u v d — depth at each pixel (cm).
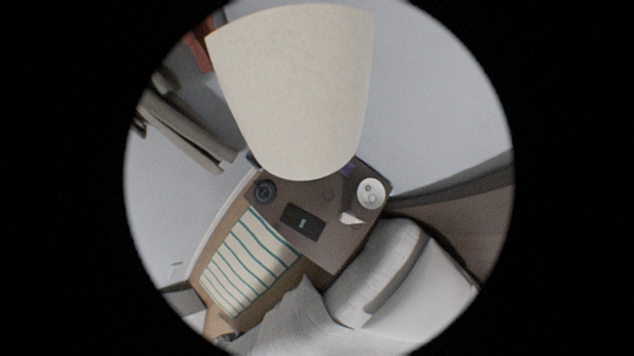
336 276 49.3
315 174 19.1
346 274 46.8
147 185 21.6
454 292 14.6
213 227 87.6
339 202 40.8
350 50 5.4
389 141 30.1
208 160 42.4
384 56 13.2
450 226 25.3
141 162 16.2
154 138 19.6
